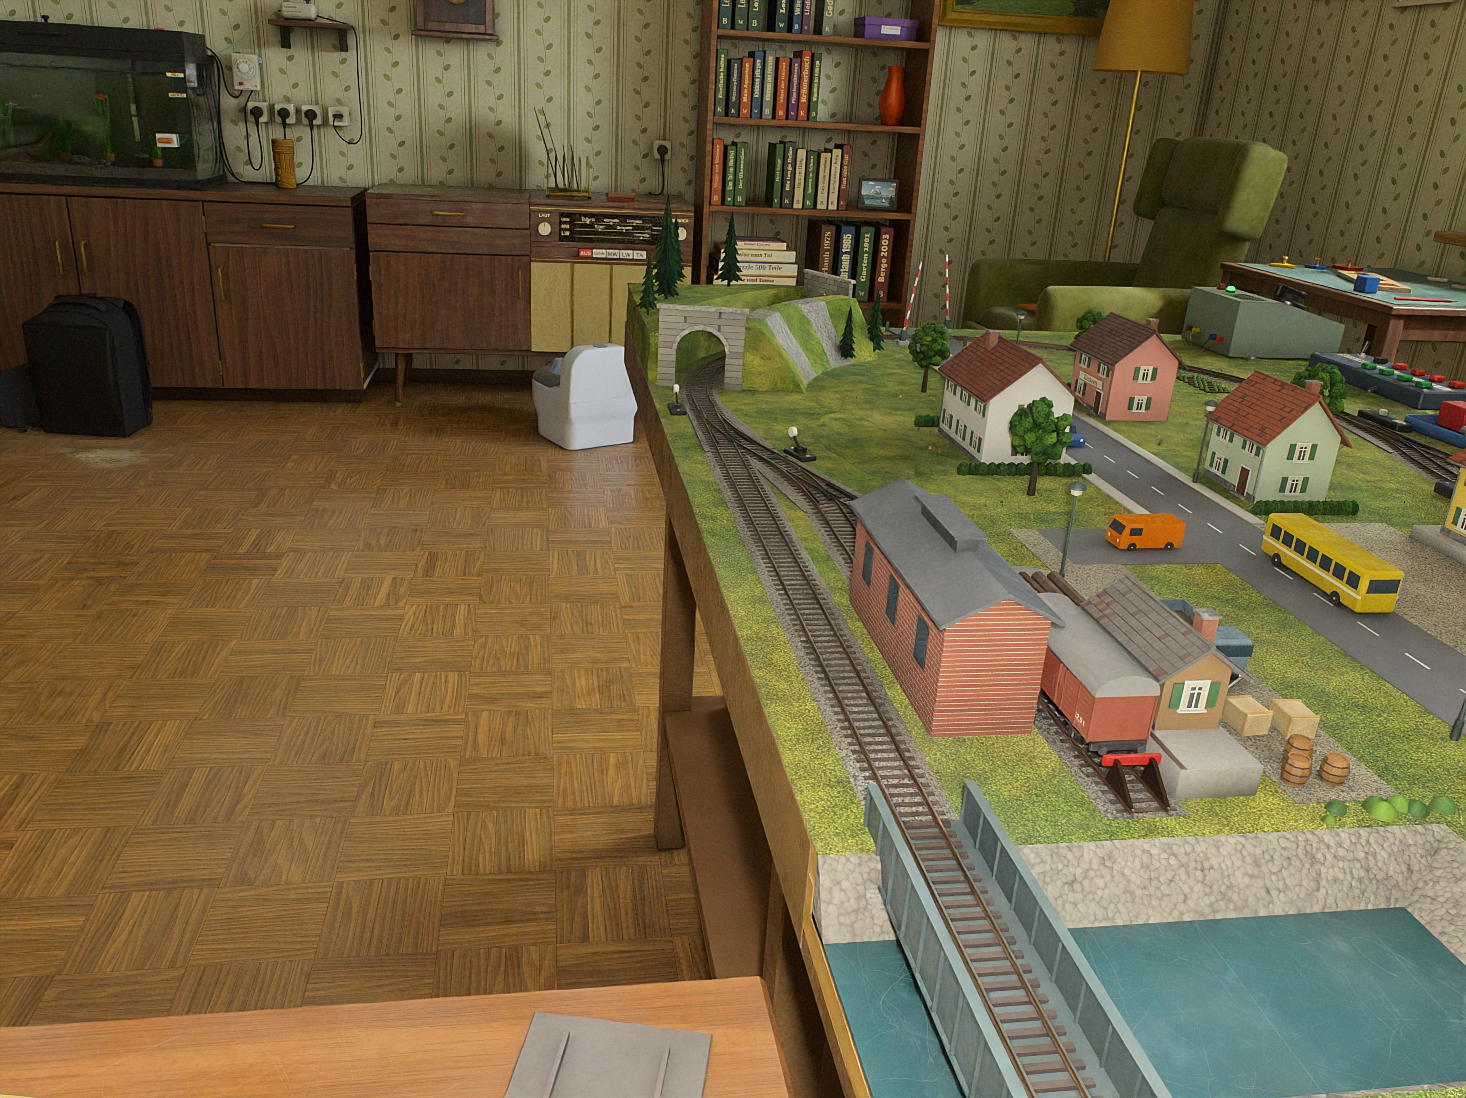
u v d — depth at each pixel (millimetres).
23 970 1458
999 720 575
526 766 1956
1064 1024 396
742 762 1551
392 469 3400
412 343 3939
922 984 425
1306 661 678
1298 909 504
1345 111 3678
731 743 1595
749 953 1205
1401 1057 428
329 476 3311
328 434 3696
